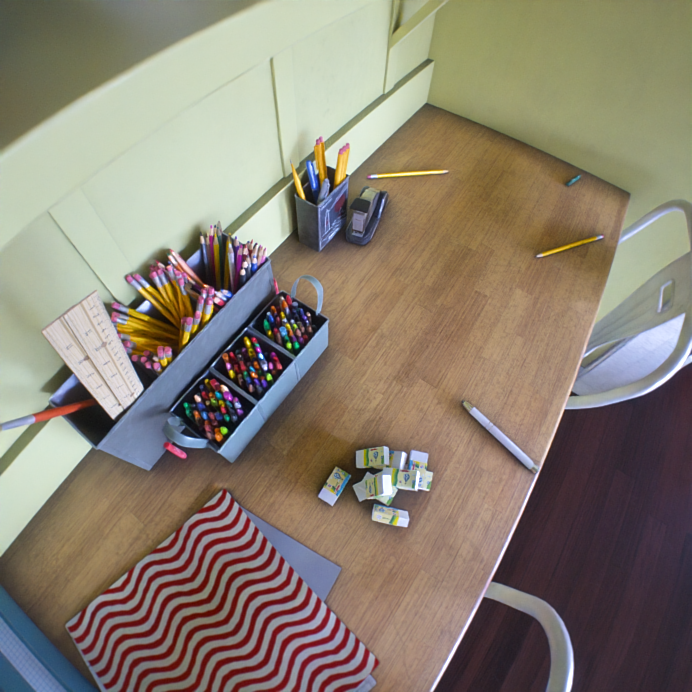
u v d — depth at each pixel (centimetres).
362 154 76.8
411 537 46.2
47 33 10.1
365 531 46.5
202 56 10.1
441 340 59.4
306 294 63.0
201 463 50.0
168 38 9.4
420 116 88.1
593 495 118.7
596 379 124.2
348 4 13.9
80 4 11.3
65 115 7.9
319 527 46.6
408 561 44.8
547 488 120.1
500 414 53.9
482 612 102.9
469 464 50.5
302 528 46.5
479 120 87.2
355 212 62.9
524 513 116.4
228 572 43.4
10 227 8.1
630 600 102.6
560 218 73.0
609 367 116.7
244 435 48.3
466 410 54.1
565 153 81.0
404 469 45.9
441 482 49.4
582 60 65.1
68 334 25.9
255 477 49.3
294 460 50.5
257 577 43.3
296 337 51.0
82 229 35.2
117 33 9.8
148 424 43.9
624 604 102.2
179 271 43.6
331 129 65.6
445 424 53.2
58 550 43.8
